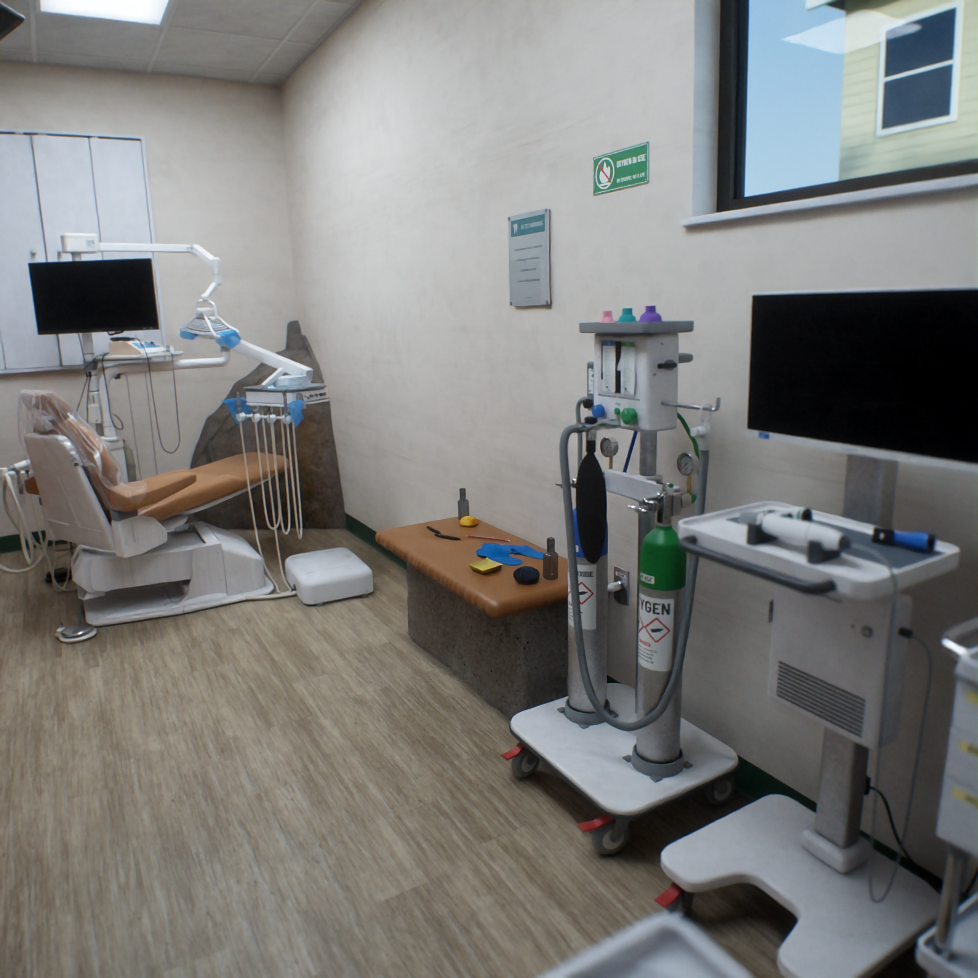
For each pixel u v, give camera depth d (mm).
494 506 3090
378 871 1817
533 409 2738
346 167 3990
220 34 3876
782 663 1547
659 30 1952
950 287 1183
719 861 1620
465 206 2959
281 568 3863
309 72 4295
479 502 3199
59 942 1607
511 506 2971
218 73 4505
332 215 4272
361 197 3866
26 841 1937
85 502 3210
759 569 1239
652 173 2054
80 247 3769
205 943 1606
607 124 2182
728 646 2053
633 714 2188
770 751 1969
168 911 1698
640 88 2045
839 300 1359
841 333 1365
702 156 1937
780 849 1647
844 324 1357
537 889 1744
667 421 1815
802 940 1400
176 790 2152
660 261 2076
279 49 4145
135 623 3373
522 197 2611
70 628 3223
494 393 2964
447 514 3489
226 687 2763
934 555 1265
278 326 5089
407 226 3439
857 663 1390
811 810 1869
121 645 3144
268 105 4799
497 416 2969
